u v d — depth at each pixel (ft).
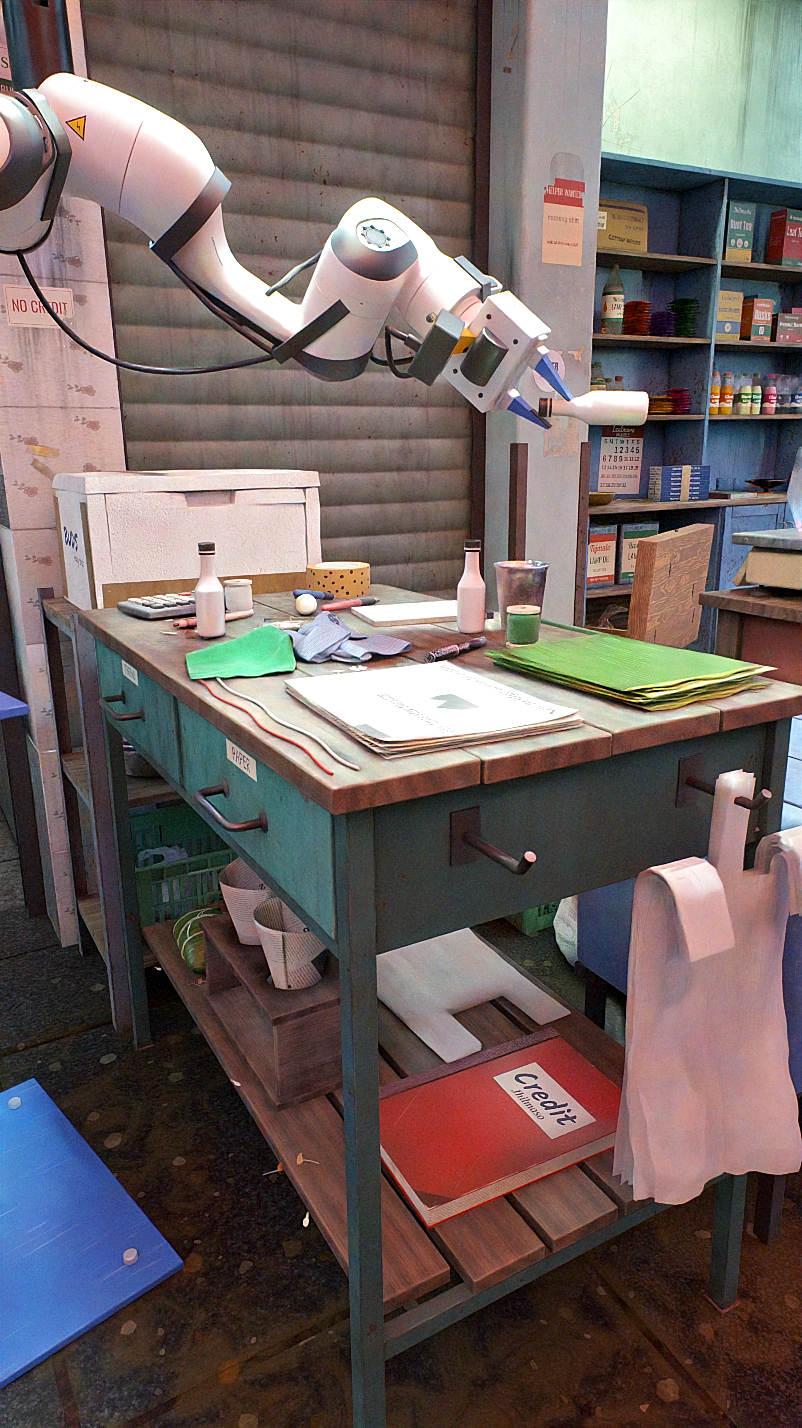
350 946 2.556
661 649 3.592
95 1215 4.373
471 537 8.208
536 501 7.885
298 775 2.538
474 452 8.011
